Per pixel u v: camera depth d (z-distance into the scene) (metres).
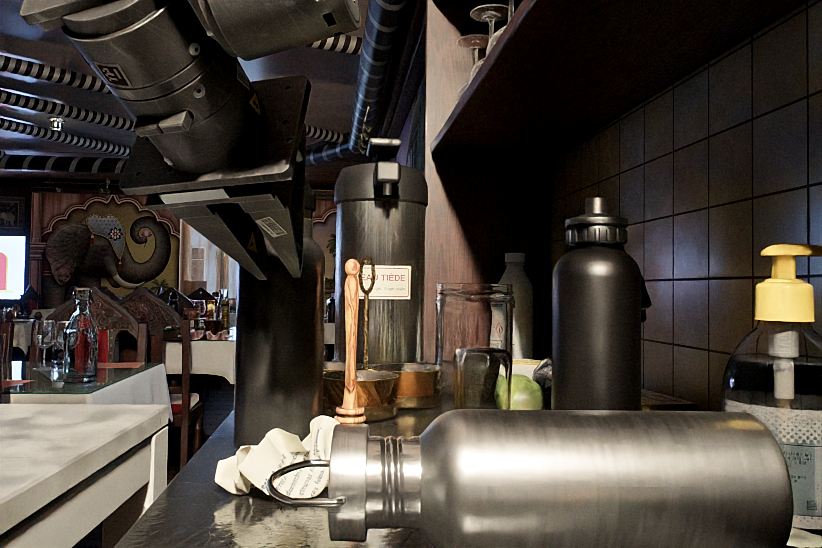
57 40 3.503
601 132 0.997
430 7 1.223
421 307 1.048
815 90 0.547
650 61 0.713
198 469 0.490
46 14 0.286
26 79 4.176
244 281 0.540
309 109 4.786
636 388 0.540
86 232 8.148
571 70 0.746
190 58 0.308
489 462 0.309
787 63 0.583
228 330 4.162
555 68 0.740
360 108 4.068
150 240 8.222
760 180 0.617
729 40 0.651
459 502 0.304
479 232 1.220
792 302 0.364
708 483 0.308
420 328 1.044
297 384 0.534
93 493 0.390
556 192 1.200
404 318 1.015
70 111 4.703
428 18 1.222
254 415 0.530
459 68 1.225
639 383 0.545
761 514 0.307
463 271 1.214
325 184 8.213
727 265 0.667
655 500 0.306
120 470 0.432
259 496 0.429
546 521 0.305
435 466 0.314
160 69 0.302
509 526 0.305
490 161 1.226
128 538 0.354
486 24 1.233
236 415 0.544
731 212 0.662
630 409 0.534
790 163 0.576
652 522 0.306
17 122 5.198
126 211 8.203
